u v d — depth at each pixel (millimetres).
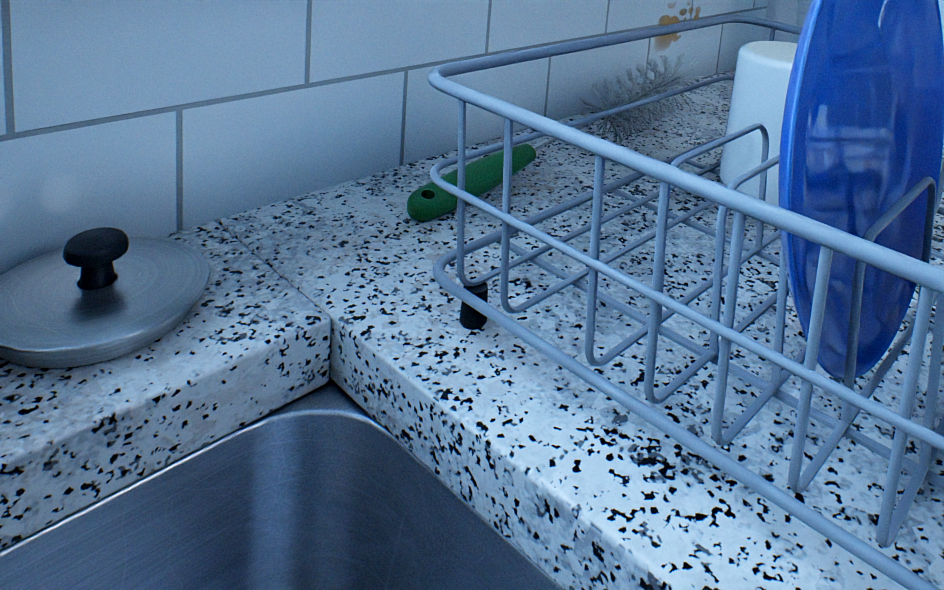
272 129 447
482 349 340
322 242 418
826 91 300
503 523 284
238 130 430
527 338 315
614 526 253
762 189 413
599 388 291
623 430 299
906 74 376
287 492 343
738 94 488
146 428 290
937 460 299
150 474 299
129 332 303
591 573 256
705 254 449
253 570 340
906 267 206
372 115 504
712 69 878
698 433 301
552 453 283
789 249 243
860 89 331
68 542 276
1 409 274
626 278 275
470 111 577
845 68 316
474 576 300
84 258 316
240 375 319
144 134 389
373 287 379
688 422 307
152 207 400
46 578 271
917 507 274
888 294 348
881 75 354
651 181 550
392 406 327
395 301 370
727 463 256
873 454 299
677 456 288
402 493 329
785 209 232
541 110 644
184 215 414
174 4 389
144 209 396
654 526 255
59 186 362
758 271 435
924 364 362
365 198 476
